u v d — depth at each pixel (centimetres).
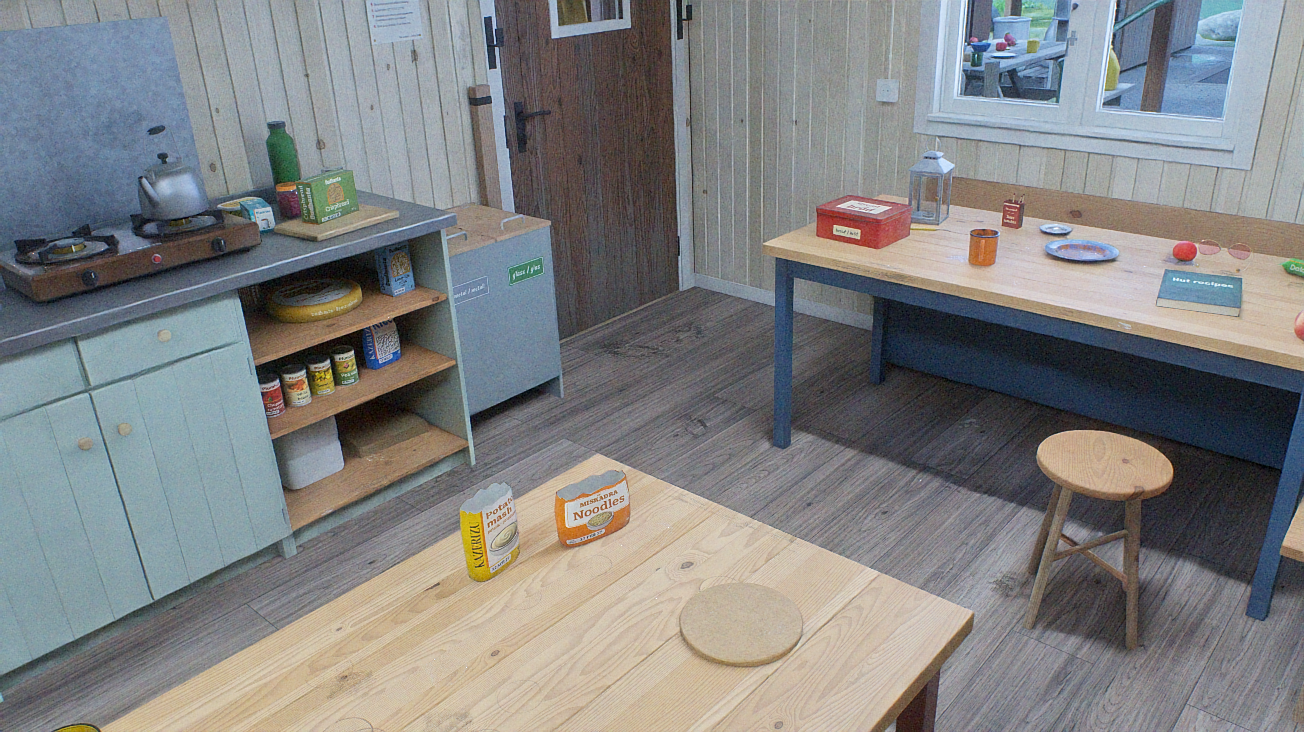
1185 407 320.3
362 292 317.0
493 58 369.7
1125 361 328.5
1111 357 331.3
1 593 230.7
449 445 331.5
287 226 284.8
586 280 439.5
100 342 233.9
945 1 369.6
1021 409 361.8
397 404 358.5
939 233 316.4
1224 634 245.4
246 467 271.3
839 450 338.7
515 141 389.1
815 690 129.9
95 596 248.0
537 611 147.2
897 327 384.0
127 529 250.1
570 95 405.1
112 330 235.4
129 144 281.1
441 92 357.4
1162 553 277.5
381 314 297.8
